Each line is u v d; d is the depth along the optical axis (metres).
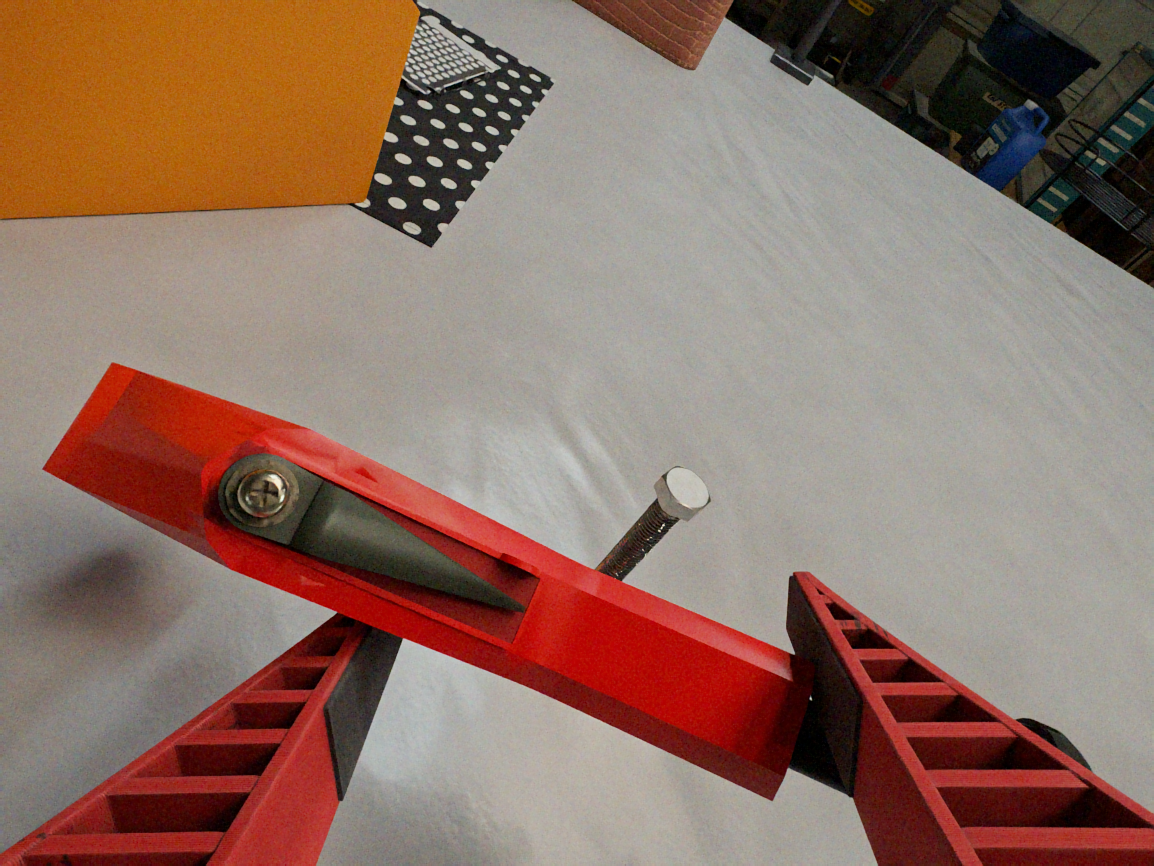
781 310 0.546
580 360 0.407
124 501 0.158
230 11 0.294
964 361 0.626
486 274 0.421
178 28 0.287
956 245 0.816
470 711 0.257
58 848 0.110
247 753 0.131
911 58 4.419
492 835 0.235
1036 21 2.920
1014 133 2.470
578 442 0.365
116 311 0.300
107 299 0.302
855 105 1.018
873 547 0.412
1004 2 3.085
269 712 0.142
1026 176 2.748
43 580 0.228
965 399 0.581
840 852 0.284
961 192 0.964
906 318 0.633
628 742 0.275
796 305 0.561
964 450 0.528
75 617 0.225
